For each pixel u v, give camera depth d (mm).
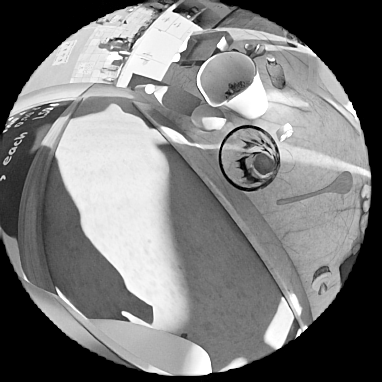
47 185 79
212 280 108
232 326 61
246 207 226
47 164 80
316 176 135
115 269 78
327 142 97
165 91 239
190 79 326
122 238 102
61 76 458
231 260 139
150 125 342
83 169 127
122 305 55
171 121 424
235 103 153
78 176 116
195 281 101
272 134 199
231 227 187
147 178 177
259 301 95
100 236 91
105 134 204
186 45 251
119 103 415
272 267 139
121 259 87
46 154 78
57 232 64
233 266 132
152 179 181
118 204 125
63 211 80
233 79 185
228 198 214
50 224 62
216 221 181
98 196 117
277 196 212
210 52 228
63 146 126
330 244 89
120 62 965
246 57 89
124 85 1051
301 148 154
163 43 718
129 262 89
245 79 171
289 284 115
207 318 69
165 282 90
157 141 280
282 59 89
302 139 147
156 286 83
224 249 148
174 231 137
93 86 671
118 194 134
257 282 122
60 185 93
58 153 113
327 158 105
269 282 127
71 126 166
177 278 97
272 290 114
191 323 61
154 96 243
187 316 67
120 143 206
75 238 74
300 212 169
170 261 108
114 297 58
